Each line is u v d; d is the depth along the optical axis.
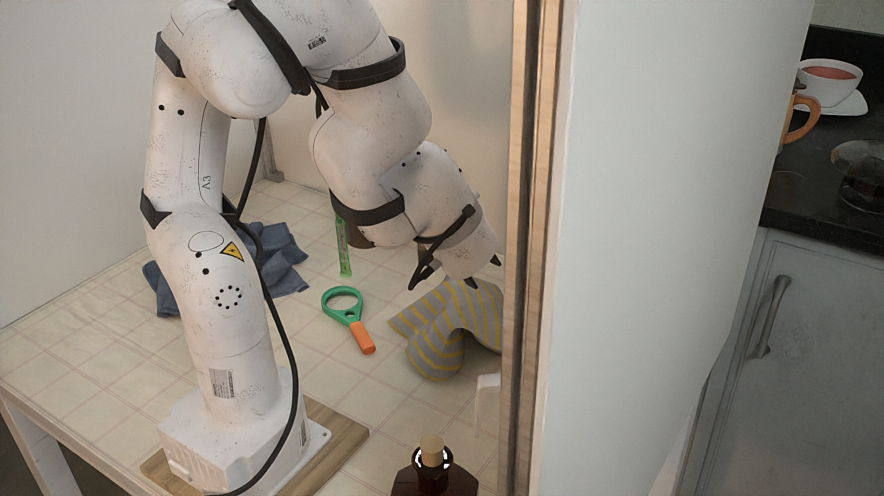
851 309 0.984
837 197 0.983
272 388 0.752
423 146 0.754
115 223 1.137
